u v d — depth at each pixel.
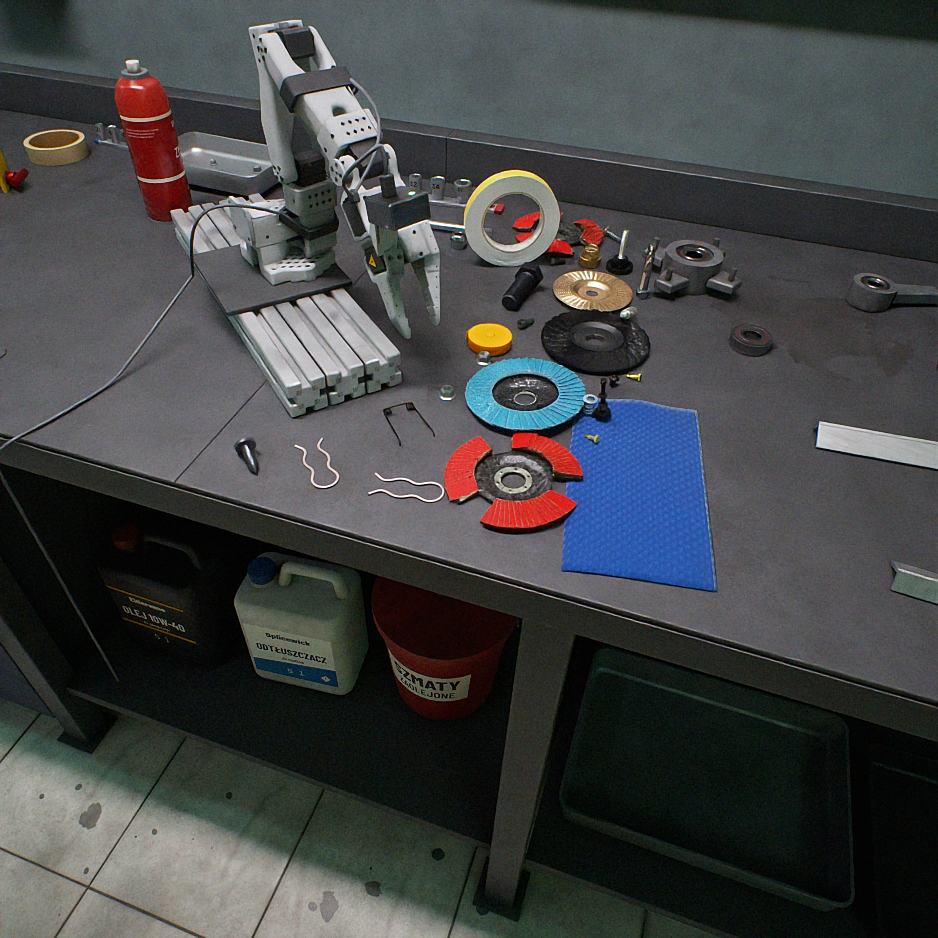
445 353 0.829
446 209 1.099
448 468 0.682
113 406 0.748
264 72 0.720
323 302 0.824
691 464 0.702
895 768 1.225
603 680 1.337
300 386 0.720
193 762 1.401
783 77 0.962
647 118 1.048
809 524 0.651
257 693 1.305
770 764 1.230
